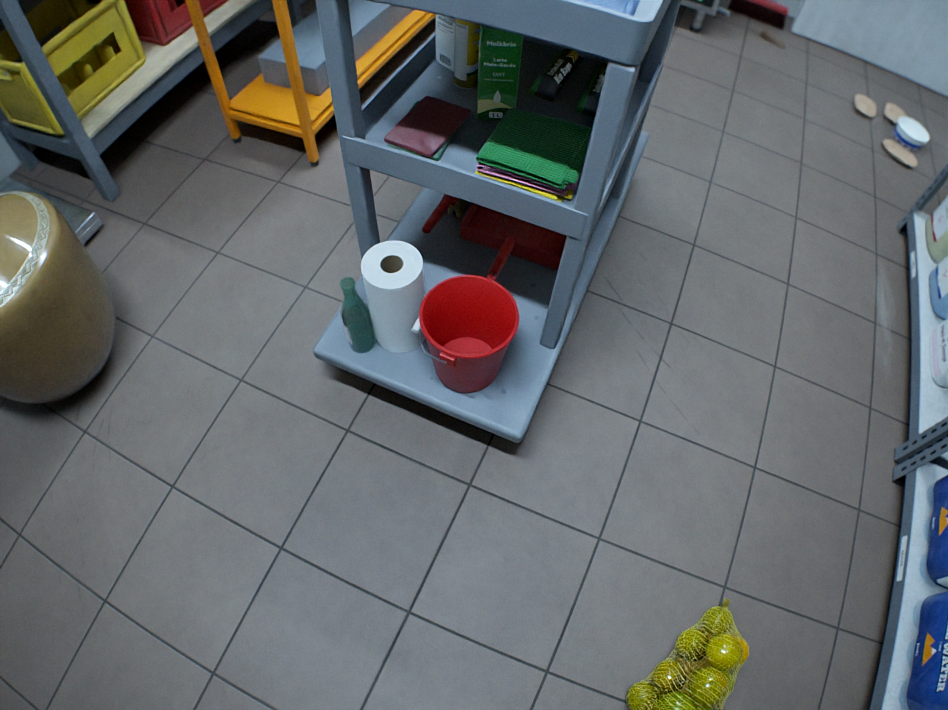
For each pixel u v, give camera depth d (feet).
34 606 3.457
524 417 3.796
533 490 4.104
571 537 3.950
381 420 4.313
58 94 4.140
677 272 5.099
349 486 4.061
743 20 7.594
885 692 3.123
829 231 5.495
